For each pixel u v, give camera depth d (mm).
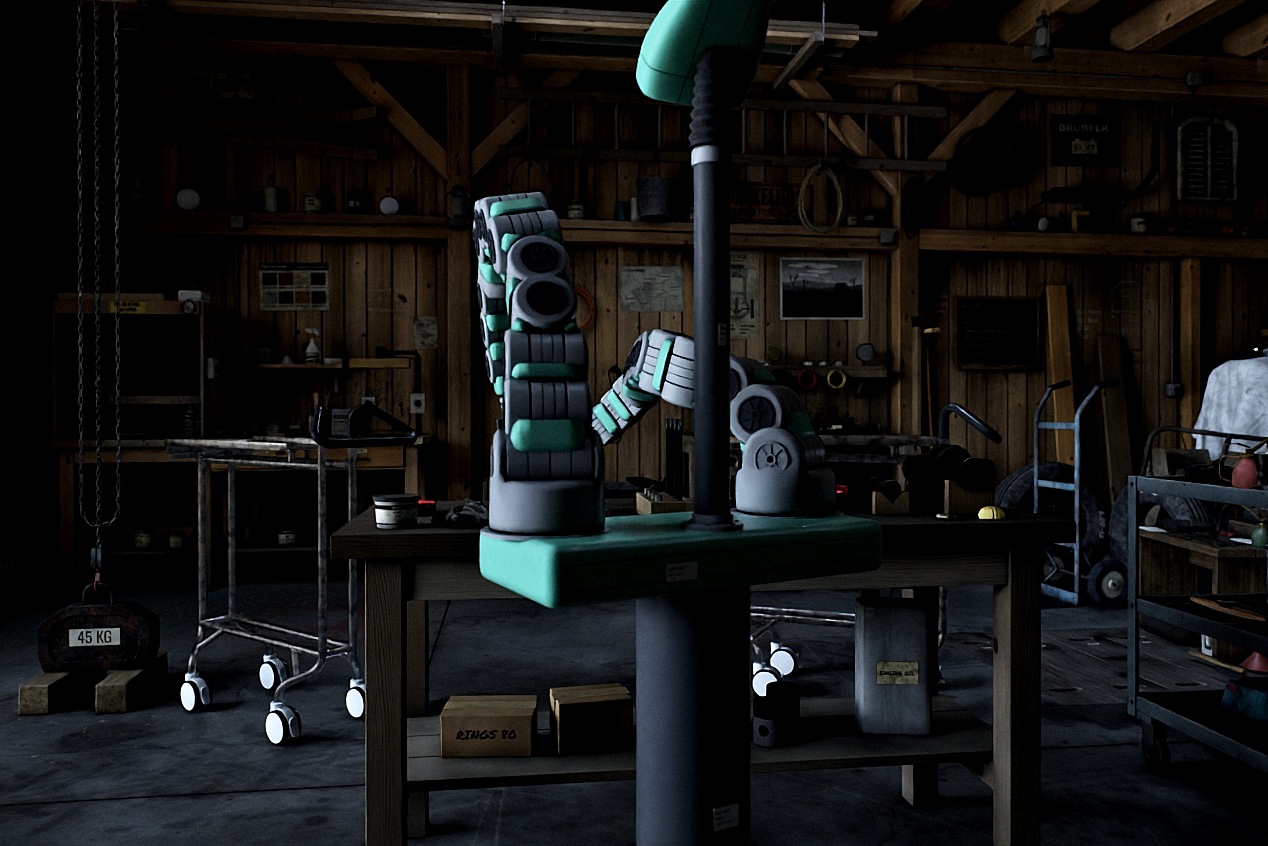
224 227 5639
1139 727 2991
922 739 2068
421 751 1999
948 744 2037
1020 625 1925
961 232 6266
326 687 3425
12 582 5057
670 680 1292
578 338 1313
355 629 2977
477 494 5993
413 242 5923
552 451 1258
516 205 1445
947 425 3161
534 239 1381
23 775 2616
